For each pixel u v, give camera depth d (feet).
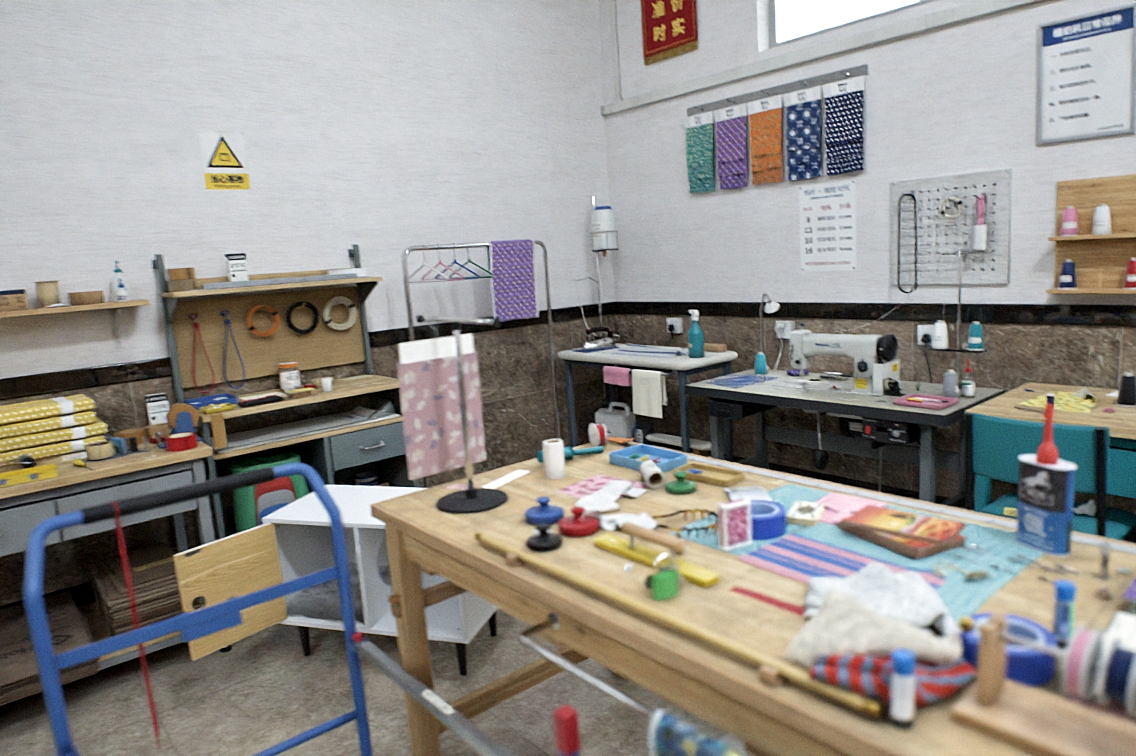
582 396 15.352
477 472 13.829
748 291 13.163
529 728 7.324
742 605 4.063
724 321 13.591
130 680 8.647
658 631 3.848
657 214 14.514
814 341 10.511
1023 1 9.146
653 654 3.789
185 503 8.736
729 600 4.132
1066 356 9.442
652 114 14.210
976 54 9.744
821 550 4.687
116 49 9.640
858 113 10.993
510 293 12.943
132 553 9.756
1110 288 8.910
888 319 11.171
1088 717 2.815
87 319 9.697
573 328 15.046
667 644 3.714
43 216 9.288
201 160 10.423
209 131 10.457
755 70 12.245
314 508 8.829
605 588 4.201
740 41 12.477
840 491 5.777
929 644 3.226
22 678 7.497
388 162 12.260
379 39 11.975
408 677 5.102
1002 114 9.625
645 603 4.167
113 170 9.745
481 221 13.515
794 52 11.658
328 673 8.571
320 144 11.506
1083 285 9.189
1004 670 3.006
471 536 5.373
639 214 14.879
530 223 14.225
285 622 8.770
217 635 8.121
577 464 7.050
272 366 11.160
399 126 12.330
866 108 11.012
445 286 13.147
